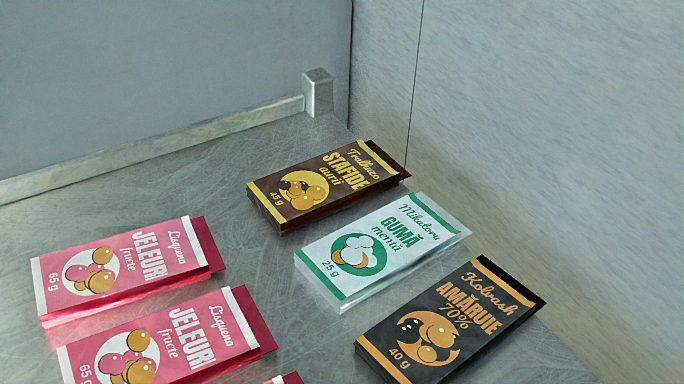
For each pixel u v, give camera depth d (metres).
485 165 0.667
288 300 0.473
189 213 0.539
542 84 0.559
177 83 0.724
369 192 0.550
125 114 0.712
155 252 0.486
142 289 0.462
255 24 0.732
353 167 0.568
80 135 0.698
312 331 0.453
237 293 0.466
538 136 0.585
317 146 0.613
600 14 0.483
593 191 0.548
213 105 0.767
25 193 0.544
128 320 0.455
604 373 0.610
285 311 0.465
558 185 0.583
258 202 0.537
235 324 0.440
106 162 0.568
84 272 0.469
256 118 0.628
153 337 0.428
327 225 0.533
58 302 0.449
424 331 0.437
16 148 0.668
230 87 0.764
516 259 0.673
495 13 0.581
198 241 0.499
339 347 0.443
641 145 0.489
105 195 0.554
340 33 0.803
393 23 0.730
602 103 0.509
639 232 0.519
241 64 0.754
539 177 0.602
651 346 0.547
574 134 0.546
